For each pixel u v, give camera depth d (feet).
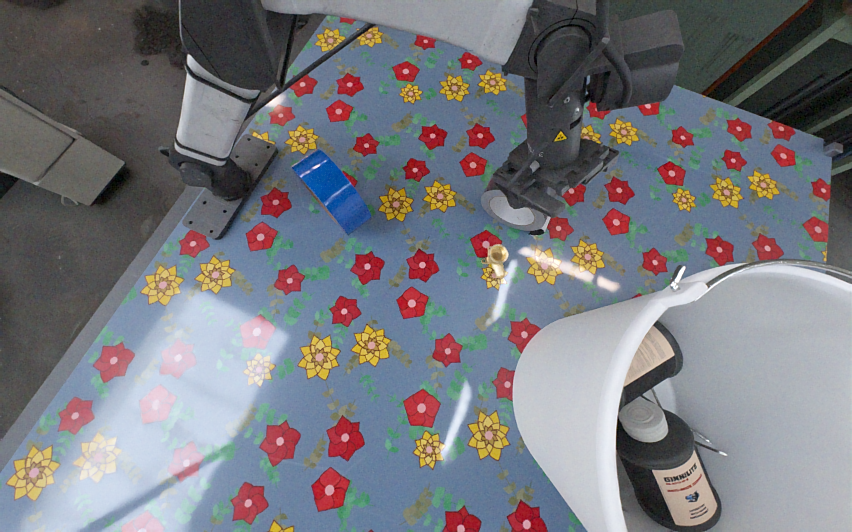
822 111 5.215
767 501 1.096
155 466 1.401
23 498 1.347
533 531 1.398
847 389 0.950
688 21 3.712
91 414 1.445
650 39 0.785
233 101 1.001
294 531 1.359
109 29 5.636
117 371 1.499
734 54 3.819
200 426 1.452
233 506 1.373
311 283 1.656
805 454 1.056
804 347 1.003
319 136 1.903
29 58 5.389
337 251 1.711
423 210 1.801
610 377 0.717
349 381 1.534
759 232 1.860
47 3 5.733
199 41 0.721
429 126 1.959
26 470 1.375
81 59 5.432
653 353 1.088
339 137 1.907
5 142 3.522
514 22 0.681
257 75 0.810
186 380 1.502
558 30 0.694
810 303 0.887
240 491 1.390
